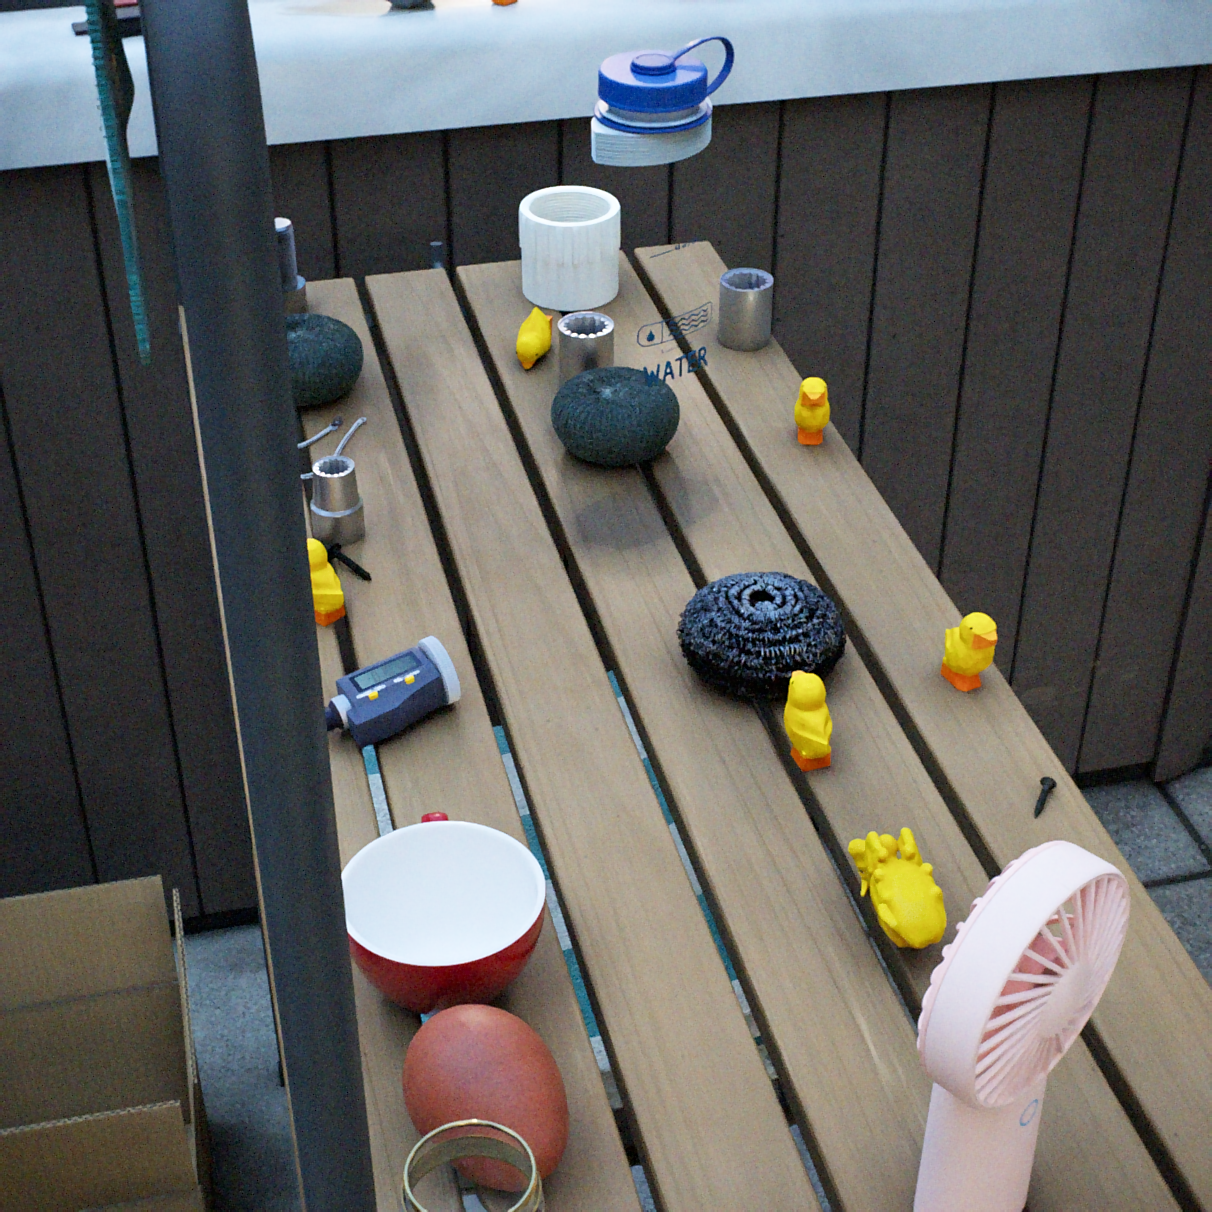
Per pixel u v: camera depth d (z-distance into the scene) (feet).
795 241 5.635
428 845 2.843
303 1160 1.870
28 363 5.294
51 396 5.362
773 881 2.987
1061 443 6.260
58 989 5.513
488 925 2.853
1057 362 6.092
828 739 3.173
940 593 3.618
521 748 3.249
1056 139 5.648
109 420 5.443
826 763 3.206
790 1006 2.776
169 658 5.922
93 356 5.327
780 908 2.938
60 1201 4.894
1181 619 6.810
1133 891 2.967
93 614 5.775
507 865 2.823
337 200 5.245
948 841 3.060
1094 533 6.498
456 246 5.398
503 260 5.455
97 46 2.782
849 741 3.264
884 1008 2.772
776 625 3.324
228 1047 6.196
